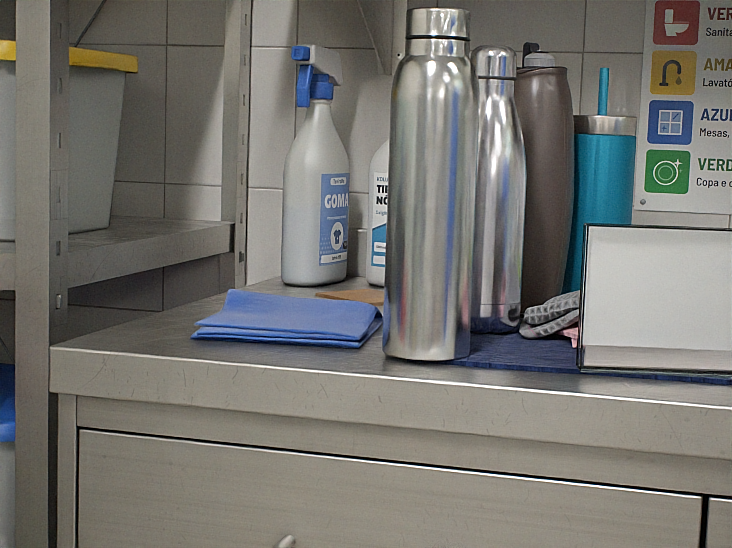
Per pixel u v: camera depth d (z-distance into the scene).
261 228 1.645
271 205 1.638
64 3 1.164
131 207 1.693
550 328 1.121
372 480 0.997
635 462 0.939
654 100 1.490
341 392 0.981
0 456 1.788
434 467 0.983
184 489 1.043
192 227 1.532
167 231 1.467
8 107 1.728
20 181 1.167
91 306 1.725
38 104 1.153
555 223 1.257
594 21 1.502
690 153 1.485
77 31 1.687
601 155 1.290
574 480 0.959
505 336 1.146
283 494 1.019
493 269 1.134
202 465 1.036
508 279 1.141
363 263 1.587
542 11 1.517
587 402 0.929
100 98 1.688
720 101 1.470
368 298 1.368
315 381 0.986
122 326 1.155
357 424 0.996
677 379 0.985
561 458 0.954
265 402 0.999
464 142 0.999
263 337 1.088
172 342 1.081
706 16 1.464
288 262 1.474
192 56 1.646
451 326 1.013
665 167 1.494
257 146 1.635
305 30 1.601
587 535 0.954
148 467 1.050
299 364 1.002
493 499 0.972
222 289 1.657
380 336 1.148
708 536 0.930
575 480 0.959
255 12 1.617
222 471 1.032
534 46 1.276
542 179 1.247
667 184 1.496
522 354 1.057
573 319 1.115
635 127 1.307
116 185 1.695
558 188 1.253
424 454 0.983
